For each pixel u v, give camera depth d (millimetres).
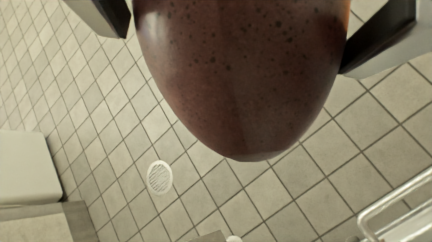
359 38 77
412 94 1061
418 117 1043
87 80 2000
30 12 2502
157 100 1663
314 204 1178
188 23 65
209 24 63
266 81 65
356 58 77
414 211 826
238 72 65
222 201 1382
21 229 1490
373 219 1071
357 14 1189
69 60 2133
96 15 74
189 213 1463
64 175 1992
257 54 63
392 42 65
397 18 61
